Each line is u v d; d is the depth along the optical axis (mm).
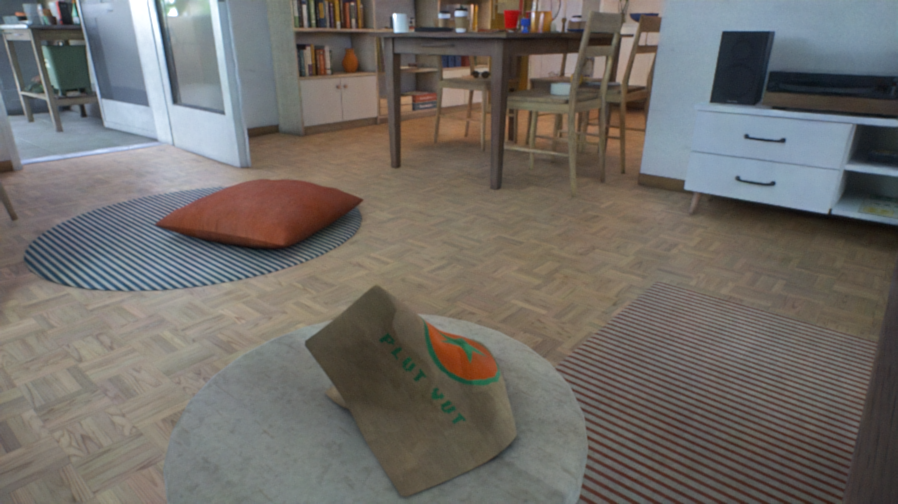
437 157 3523
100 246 2014
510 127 4044
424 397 402
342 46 4625
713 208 2509
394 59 2976
